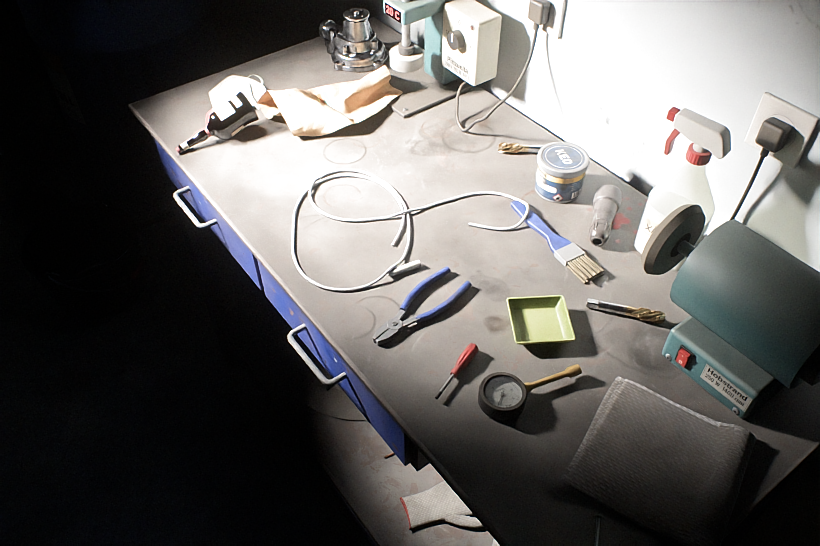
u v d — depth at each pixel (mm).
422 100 1442
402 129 1388
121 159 2373
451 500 1554
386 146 1350
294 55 1585
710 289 881
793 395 959
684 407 942
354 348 1020
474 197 1246
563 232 1182
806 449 903
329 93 1470
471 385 974
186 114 1430
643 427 920
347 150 1343
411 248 1160
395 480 1617
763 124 987
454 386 974
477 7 1328
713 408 946
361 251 1156
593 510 850
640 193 1249
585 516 845
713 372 931
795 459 893
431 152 1336
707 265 884
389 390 970
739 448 885
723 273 871
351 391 1098
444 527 1540
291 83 1506
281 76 1525
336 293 1093
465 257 1144
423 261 1139
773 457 896
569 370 966
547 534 830
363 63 1524
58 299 2104
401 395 964
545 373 987
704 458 888
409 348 1019
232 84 1486
